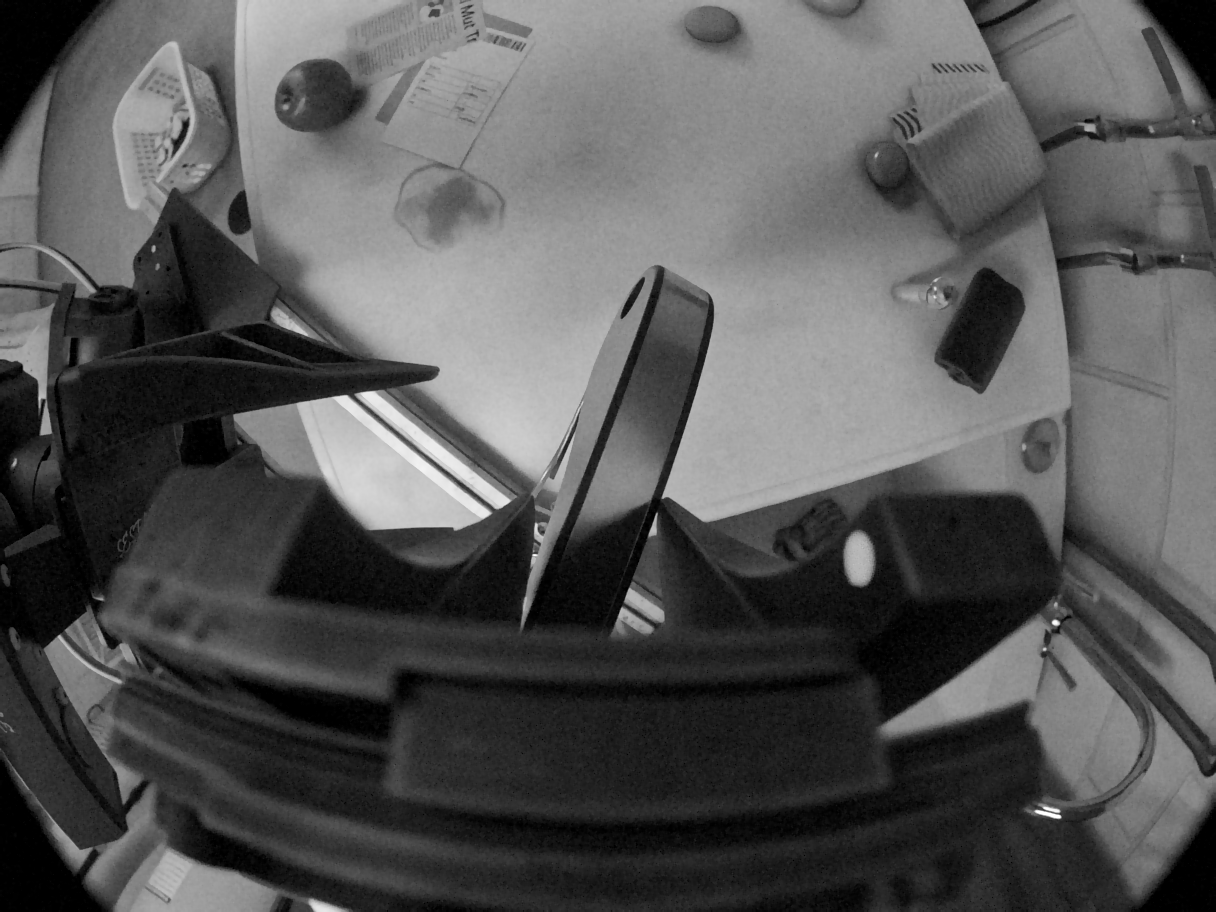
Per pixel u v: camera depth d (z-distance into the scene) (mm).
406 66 328
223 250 339
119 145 907
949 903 431
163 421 99
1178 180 213
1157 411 351
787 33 313
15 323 163
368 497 434
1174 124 167
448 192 361
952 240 354
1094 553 485
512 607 121
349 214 367
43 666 61
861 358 387
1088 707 505
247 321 357
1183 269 254
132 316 256
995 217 344
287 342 164
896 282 368
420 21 315
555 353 395
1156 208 263
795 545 849
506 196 363
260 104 333
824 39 312
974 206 330
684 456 414
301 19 306
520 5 313
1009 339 330
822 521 847
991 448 534
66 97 971
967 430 397
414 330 393
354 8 307
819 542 853
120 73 1004
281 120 297
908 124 324
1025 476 514
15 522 89
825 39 312
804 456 410
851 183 348
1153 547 378
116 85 1023
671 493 422
